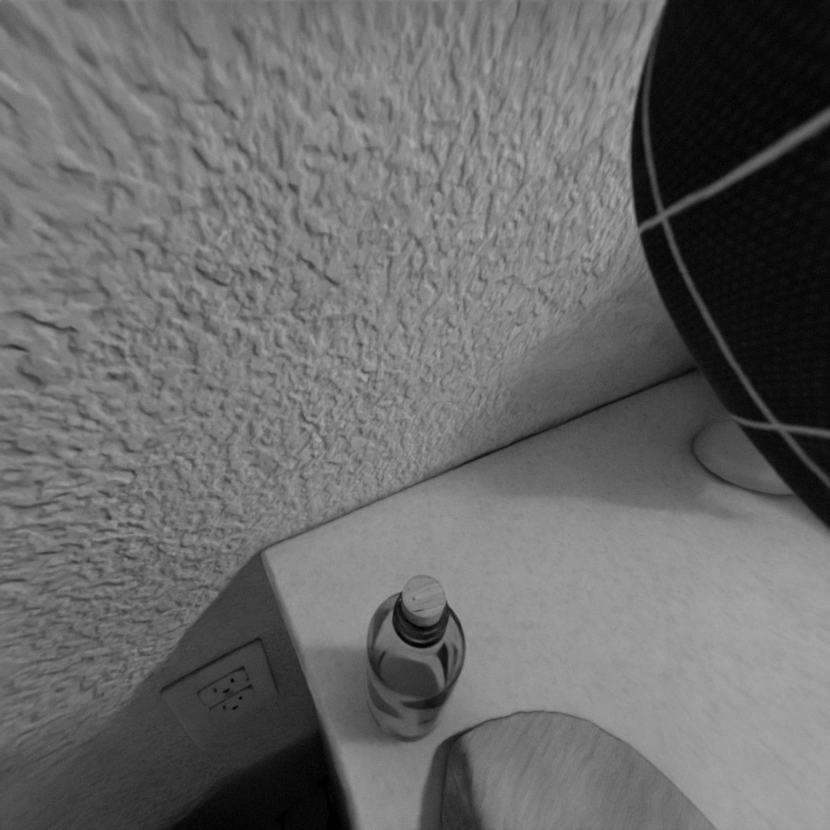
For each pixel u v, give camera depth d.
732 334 0.053
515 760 0.206
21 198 0.135
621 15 0.192
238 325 0.187
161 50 0.131
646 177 0.055
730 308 0.051
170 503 0.228
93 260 0.150
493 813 0.186
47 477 0.189
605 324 0.322
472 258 0.226
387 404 0.262
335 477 0.280
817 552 0.300
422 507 0.309
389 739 0.214
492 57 0.173
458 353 0.265
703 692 0.238
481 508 0.310
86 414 0.180
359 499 0.308
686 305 0.057
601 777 0.210
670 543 0.296
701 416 0.388
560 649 0.246
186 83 0.136
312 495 0.280
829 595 0.282
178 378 0.189
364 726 0.217
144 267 0.158
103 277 0.154
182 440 0.209
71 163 0.135
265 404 0.219
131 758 0.365
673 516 0.312
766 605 0.272
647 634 0.254
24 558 0.208
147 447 0.202
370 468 0.292
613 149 0.228
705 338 0.057
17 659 0.244
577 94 0.200
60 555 0.216
